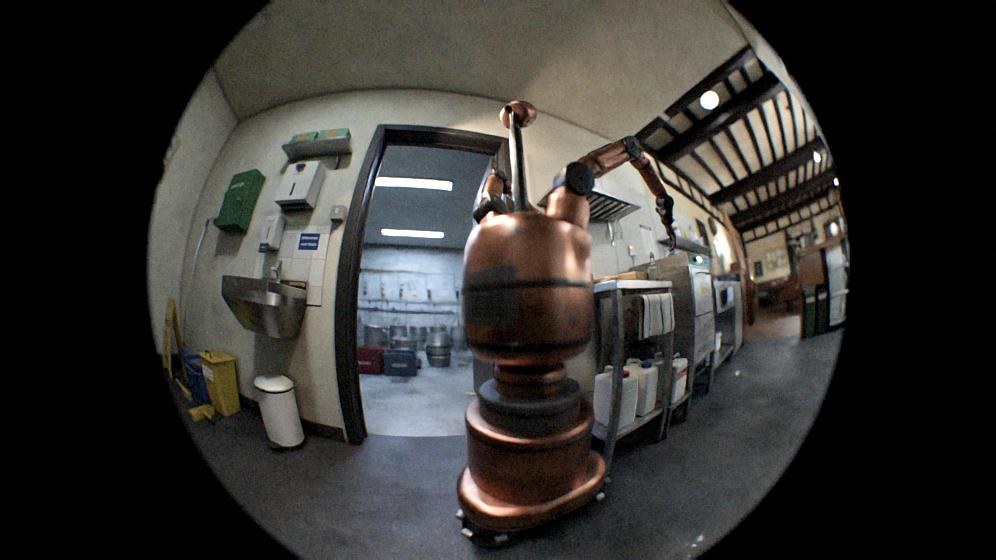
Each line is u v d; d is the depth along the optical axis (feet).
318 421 2.315
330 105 3.515
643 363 2.700
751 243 12.429
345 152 3.424
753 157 4.851
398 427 3.482
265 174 2.703
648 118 4.876
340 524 0.587
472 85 4.509
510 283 1.483
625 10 1.576
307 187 2.751
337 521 0.610
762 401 1.280
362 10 1.453
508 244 1.572
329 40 1.856
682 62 2.302
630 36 2.288
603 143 6.136
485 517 0.931
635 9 1.423
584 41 2.860
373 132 3.773
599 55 3.173
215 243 1.888
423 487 1.802
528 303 1.437
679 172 8.285
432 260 16.392
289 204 2.735
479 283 1.623
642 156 2.097
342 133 3.136
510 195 3.443
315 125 3.312
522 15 2.370
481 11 2.264
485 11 2.269
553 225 1.619
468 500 1.114
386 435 3.052
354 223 3.295
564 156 5.260
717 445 1.263
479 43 3.181
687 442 1.808
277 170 2.846
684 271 3.349
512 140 2.368
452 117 4.467
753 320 6.836
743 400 1.834
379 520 0.935
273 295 1.836
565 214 1.842
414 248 16.140
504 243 1.588
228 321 1.875
